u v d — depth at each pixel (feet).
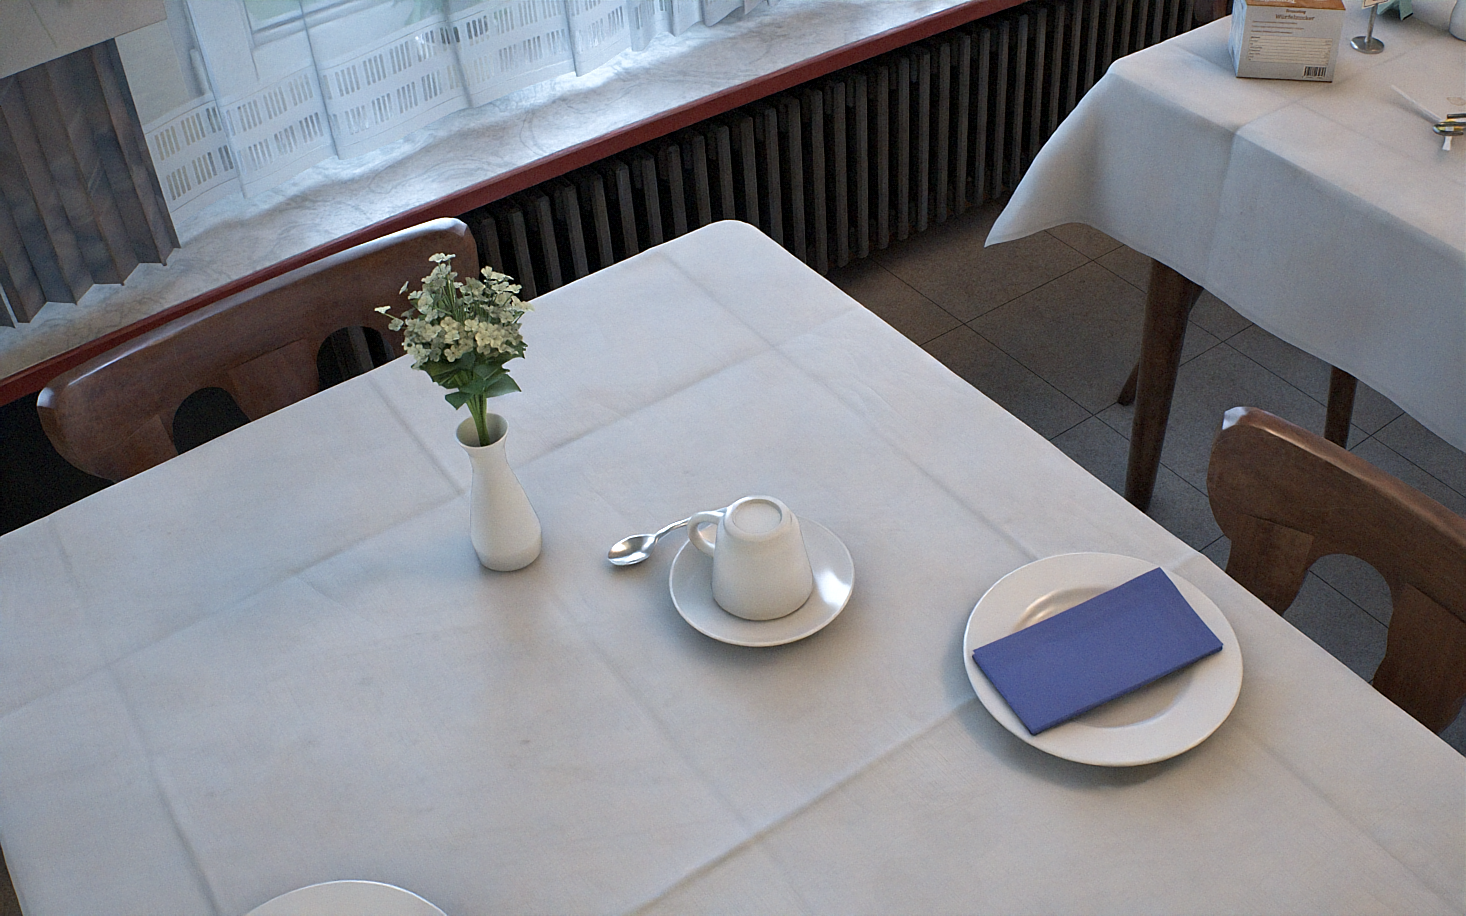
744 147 7.336
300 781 3.292
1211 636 3.364
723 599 3.560
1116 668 3.310
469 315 3.500
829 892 3.005
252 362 4.619
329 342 7.252
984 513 3.835
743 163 7.403
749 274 4.738
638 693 3.448
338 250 6.001
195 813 3.231
